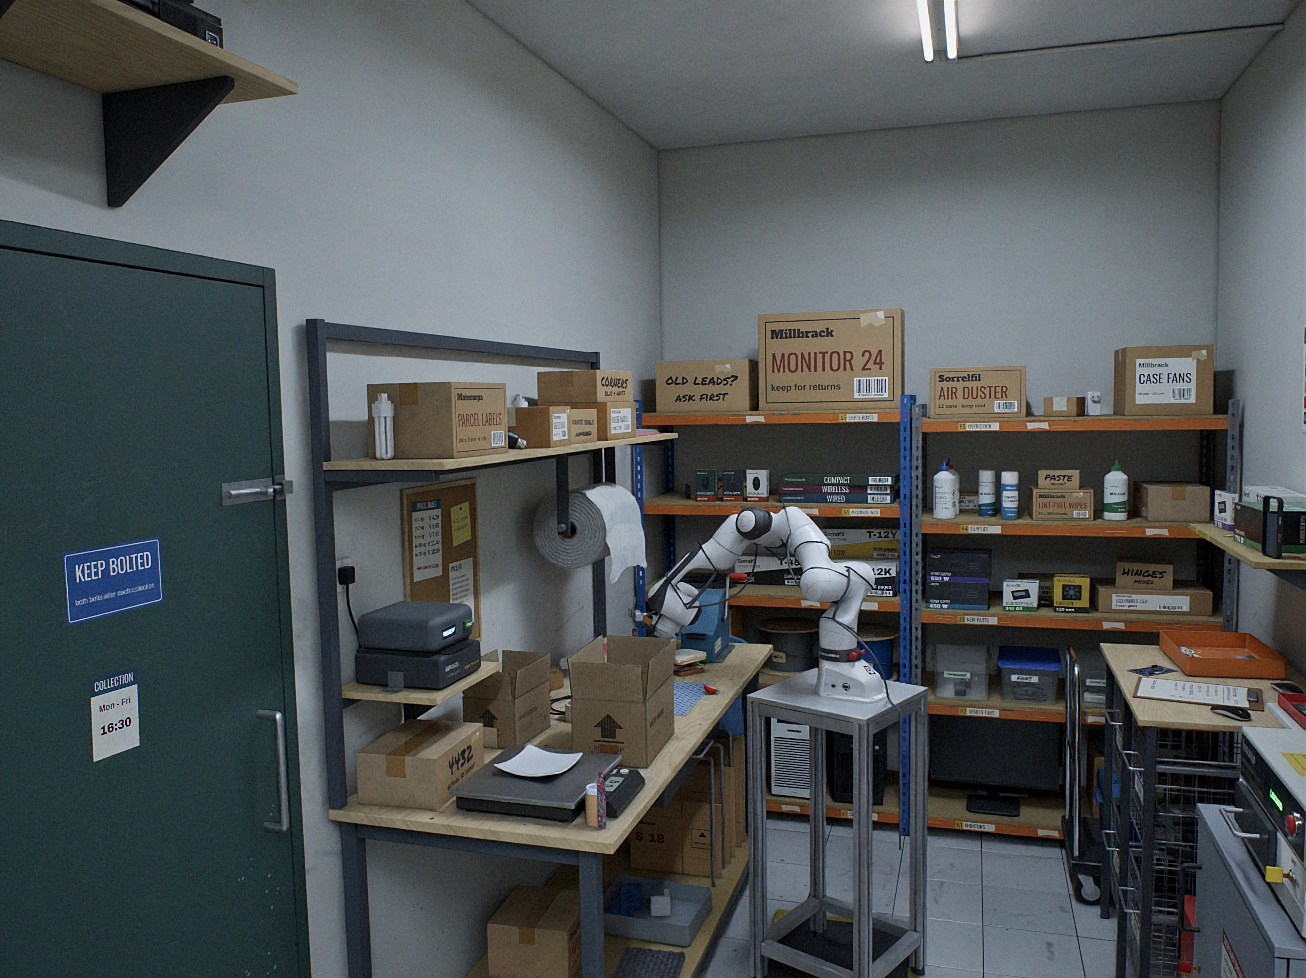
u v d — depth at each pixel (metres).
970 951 3.282
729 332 4.710
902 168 4.423
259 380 2.099
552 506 3.253
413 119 2.672
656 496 4.636
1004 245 4.327
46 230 1.608
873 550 4.348
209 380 1.960
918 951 3.135
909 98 3.981
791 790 4.331
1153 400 3.812
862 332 4.110
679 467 4.836
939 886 3.728
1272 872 1.671
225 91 1.644
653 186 4.679
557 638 3.627
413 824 2.242
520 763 2.415
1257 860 1.873
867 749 2.811
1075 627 3.908
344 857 2.340
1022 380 3.949
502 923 2.895
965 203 4.359
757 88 3.821
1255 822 1.832
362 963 2.354
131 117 1.695
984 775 4.184
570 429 2.895
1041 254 4.286
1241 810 1.921
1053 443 4.336
